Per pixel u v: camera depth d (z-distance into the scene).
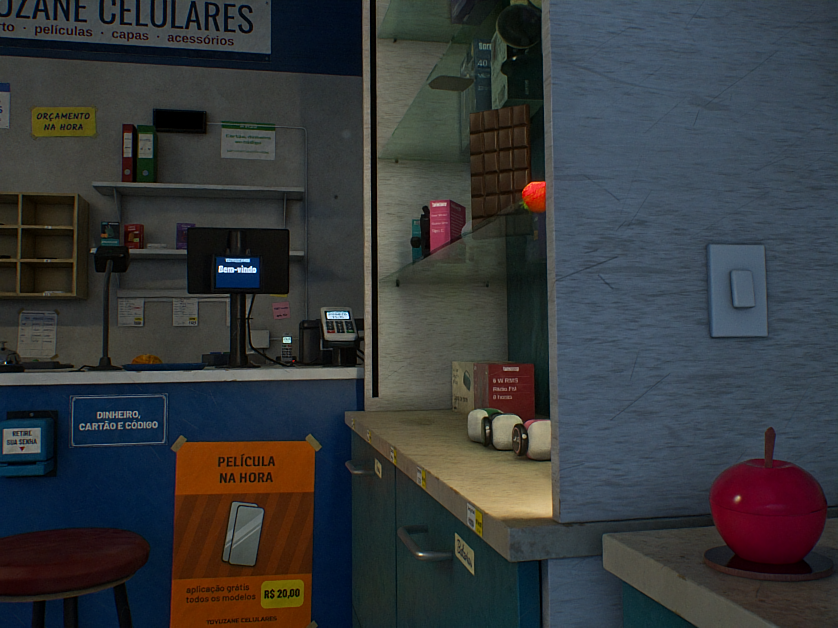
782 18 0.706
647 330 0.659
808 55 0.709
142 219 3.712
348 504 1.903
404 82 1.847
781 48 0.704
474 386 1.551
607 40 0.669
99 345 3.637
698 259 0.673
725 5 0.695
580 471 0.639
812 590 0.455
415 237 1.518
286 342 3.709
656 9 0.680
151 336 3.686
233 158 3.817
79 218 3.468
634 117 0.669
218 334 3.749
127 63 3.744
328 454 1.901
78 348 3.617
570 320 0.646
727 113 0.688
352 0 3.989
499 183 1.122
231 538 1.841
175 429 1.833
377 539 1.382
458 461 0.986
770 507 0.483
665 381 0.660
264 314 3.799
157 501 1.815
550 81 0.657
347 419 1.735
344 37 3.968
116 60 3.734
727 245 0.673
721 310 0.668
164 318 3.703
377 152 1.823
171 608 1.799
